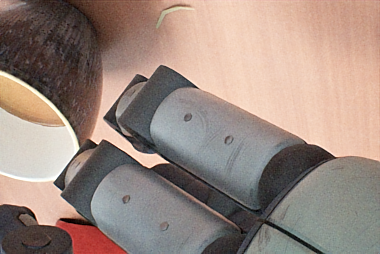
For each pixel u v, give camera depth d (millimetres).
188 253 181
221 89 359
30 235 227
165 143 207
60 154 352
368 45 317
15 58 309
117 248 448
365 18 308
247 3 320
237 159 188
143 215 194
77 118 318
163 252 186
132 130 214
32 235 227
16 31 317
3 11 331
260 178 183
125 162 211
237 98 360
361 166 167
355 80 332
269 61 339
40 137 363
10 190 470
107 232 206
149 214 193
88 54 333
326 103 346
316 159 178
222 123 196
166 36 346
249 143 188
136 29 348
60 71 315
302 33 323
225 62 347
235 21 329
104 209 203
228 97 361
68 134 357
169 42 348
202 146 196
